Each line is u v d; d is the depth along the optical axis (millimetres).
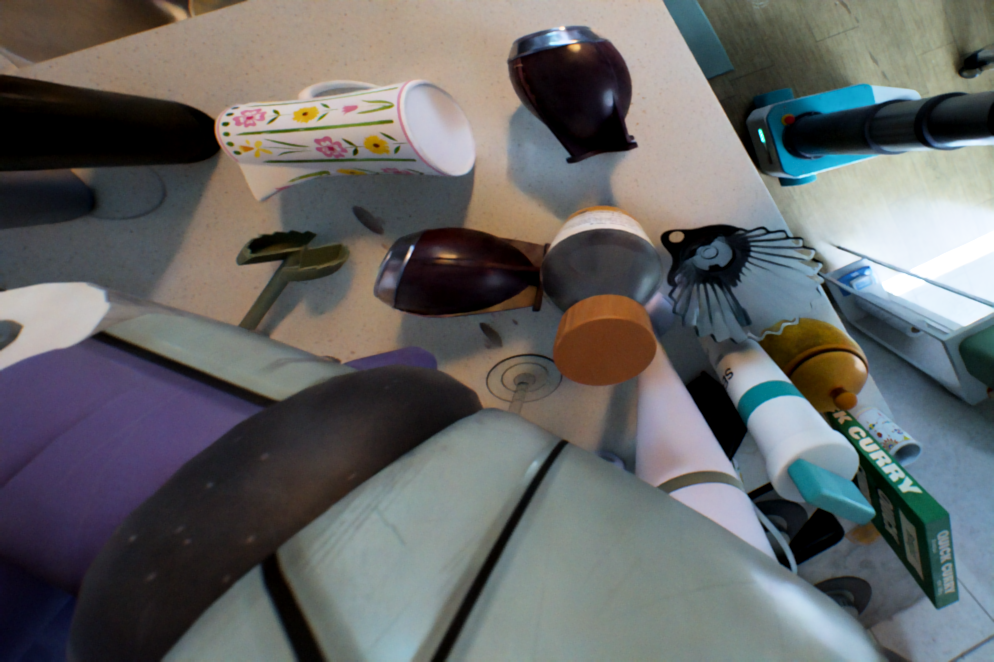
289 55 243
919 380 1002
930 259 1510
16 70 218
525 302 260
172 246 254
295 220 265
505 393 329
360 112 192
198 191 250
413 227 283
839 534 507
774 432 200
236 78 240
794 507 486
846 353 308
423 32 256
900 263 1483
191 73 235
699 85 303
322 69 249
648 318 134
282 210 262
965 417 865
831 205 1355
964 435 829
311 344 287
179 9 370
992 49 1345
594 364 119
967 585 603
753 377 243
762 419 211
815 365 299
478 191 286
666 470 149
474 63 266
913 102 652
